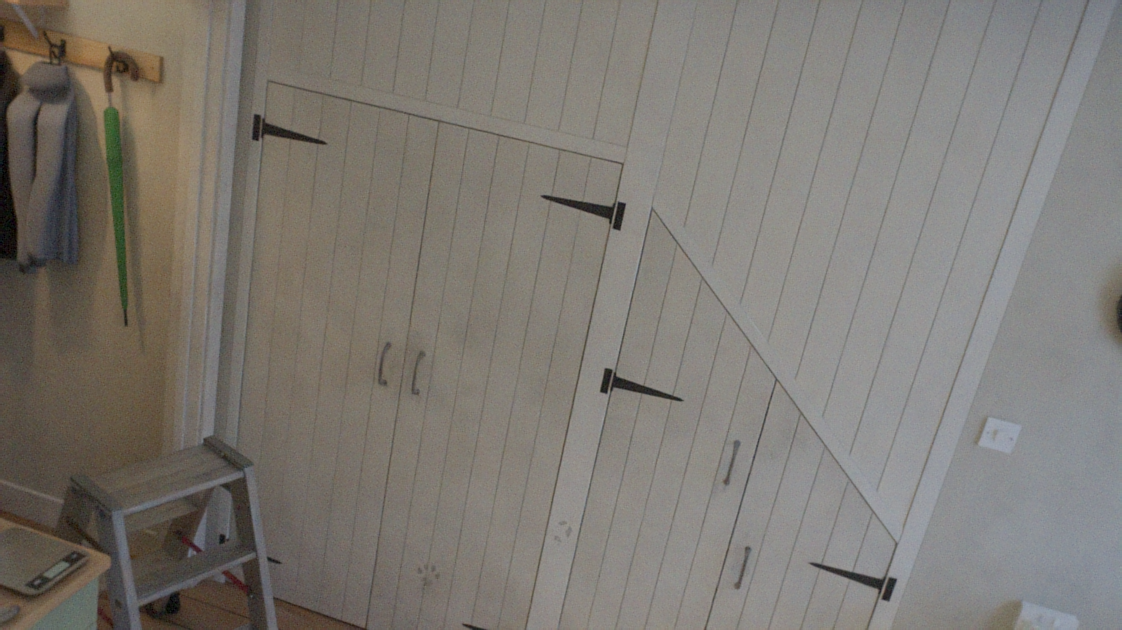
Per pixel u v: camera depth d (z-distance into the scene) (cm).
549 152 267.9
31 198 298.8
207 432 317.8
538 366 286.8
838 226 253.4
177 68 289.7
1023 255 243.4
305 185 290.0
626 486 290.3
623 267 271.2
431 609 321.4
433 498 309.1
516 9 259.3
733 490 281.8
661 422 281.6
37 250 302.2
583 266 274.5
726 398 274.5
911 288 253.1
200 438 315.8
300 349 306.4
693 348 272.9
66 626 206.5
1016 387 252.8
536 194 272.2
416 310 292.0
